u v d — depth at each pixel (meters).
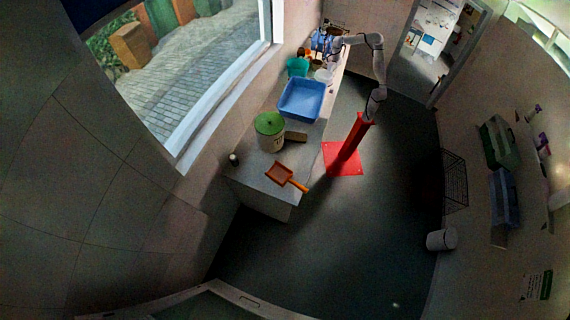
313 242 1.666
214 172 1.038
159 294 0.738
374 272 1.468
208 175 0.981
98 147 0.337
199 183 0.914
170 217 0.740
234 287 1.367
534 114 0.453
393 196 1.859
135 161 0.480
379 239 1.635
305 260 1.581
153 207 0.614
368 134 2.282
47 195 0.196
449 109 2.079
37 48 0.101
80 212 0.299
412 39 3.474
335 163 2.069
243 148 1.194
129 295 0.501
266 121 1.038
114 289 0.417
